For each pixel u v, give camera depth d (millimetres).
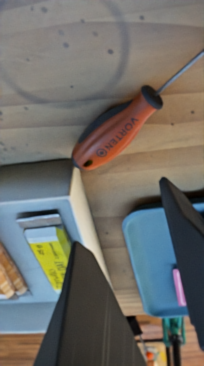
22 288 388
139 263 363
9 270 365
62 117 266
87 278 172
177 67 238
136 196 316
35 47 232
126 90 250
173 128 269
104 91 251
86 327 155
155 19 218
